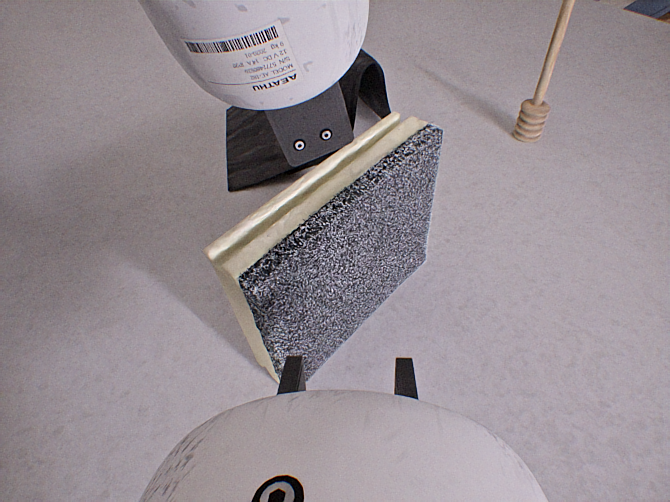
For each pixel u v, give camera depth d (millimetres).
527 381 203
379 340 221
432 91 373
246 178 305
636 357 207
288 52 80
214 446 68
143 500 68
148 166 328
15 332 238
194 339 228
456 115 347
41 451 195
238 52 79
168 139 350
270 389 208
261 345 180
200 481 62
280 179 309
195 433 76
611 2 1588
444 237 264
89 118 378
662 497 169
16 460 193
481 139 325
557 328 219
